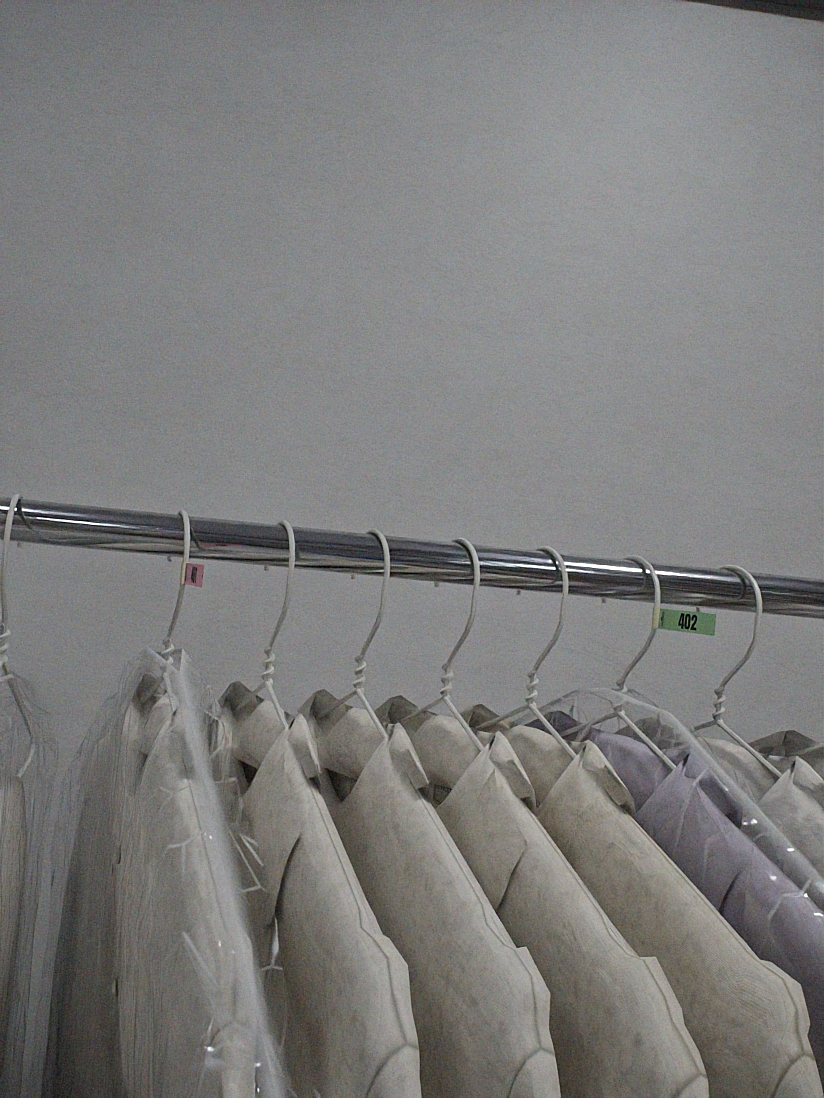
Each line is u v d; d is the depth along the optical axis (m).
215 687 0.986
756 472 1.041
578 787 0.483
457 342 1.016
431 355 1.013
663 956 0.410
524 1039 0.342
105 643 0.978
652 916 0.420
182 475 0.988
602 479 1.026
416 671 1.005
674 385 1.035
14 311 0.977
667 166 1.040
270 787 0.455
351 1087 0.343
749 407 1.042
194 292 0.993
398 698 0.601
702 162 1.044
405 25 1.018
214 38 1.000
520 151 1.026
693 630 0.503
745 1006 0.366
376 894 0.458
